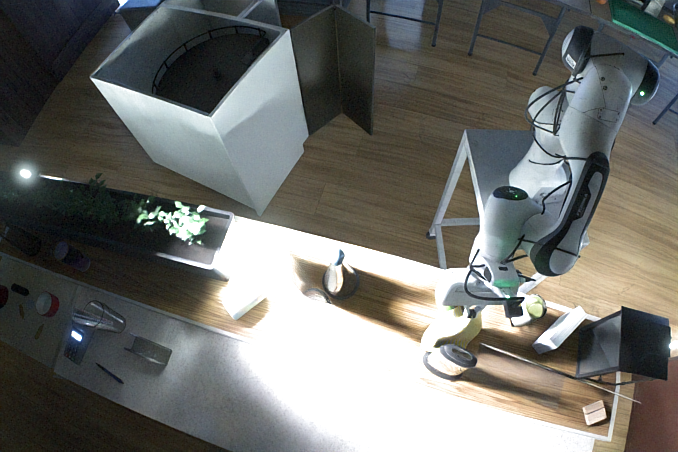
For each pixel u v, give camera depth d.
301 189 2.322
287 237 1.251
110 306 1.216
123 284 1.225
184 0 1.768
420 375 1.143
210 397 1.142
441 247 2.001
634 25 1.768
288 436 1.114
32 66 2.322
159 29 1.742
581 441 1.090
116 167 2.411
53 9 2.207
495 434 1.104
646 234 2.235
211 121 1.457
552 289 2.153
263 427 1.120
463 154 1.440
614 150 2.393
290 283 0.908
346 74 1.994
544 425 1.100
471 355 0.919
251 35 1.971
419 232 2.243
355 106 2.187
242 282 1.218
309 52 1.746
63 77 2.674
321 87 2.030
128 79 1.758
